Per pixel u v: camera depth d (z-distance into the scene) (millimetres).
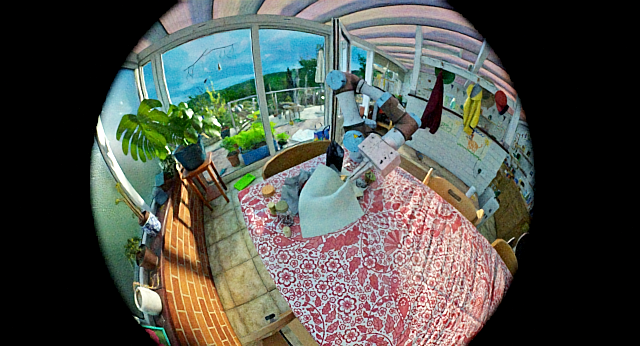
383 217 395
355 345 130
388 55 1897
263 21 661
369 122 506
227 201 1375
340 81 352
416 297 188
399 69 2540
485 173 605
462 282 151
